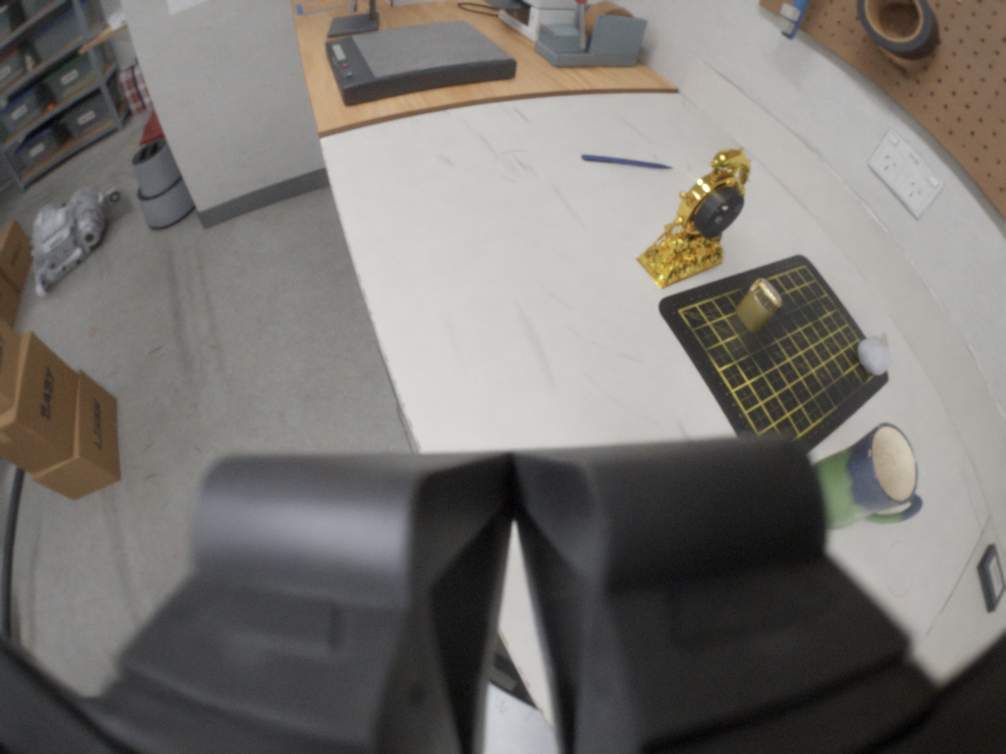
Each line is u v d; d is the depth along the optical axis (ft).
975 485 1.257
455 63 2.045
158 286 4.791
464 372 1.301
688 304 1.507
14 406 2.082
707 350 1.418
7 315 3.958
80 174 6.056
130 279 4.805
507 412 1.254
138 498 3.488
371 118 1.934
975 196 1.047
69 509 3.200
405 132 1.878
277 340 4.592
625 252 1.609
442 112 1.992
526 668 0.922
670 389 1.342
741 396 1.344
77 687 2.185
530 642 0.957
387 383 4.487
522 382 1.304
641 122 2.147
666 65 2.501
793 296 1.609
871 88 1.324
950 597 0.997
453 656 0.175
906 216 1.454
